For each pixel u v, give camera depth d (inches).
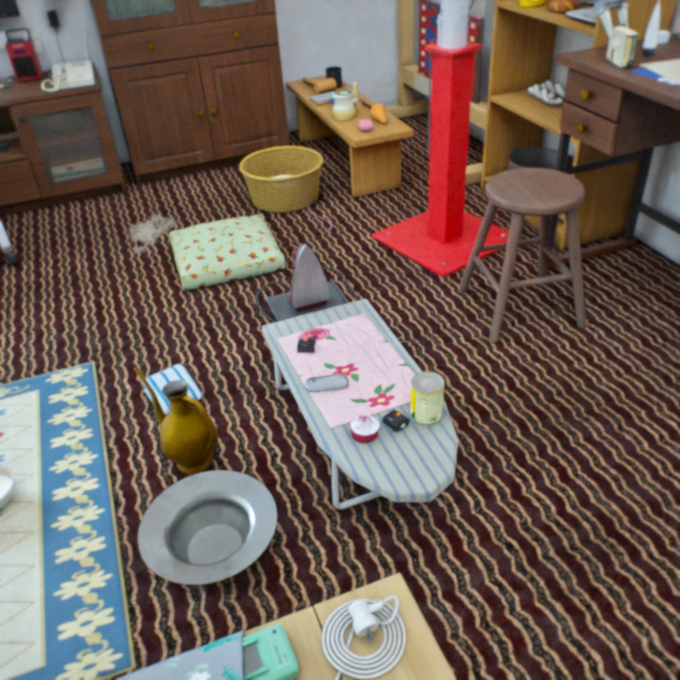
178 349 87.35
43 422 77.47
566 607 55.63
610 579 57.46
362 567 59.77
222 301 95.96
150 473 70.23
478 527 62.49
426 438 60.11
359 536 62.43
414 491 55.38
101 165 128.63
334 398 65.04
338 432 61.37
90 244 112.30
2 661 54.59
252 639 36.11
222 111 127.97
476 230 107.61
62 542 63.75
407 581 58.40
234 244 100.58
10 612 58.12
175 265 105.02
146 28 115.39
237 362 84.46
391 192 121.95
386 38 146.78
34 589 59.81
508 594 56.87
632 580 57.26
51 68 126.70
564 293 92.69
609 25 75.07
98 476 70.25
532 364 80.90
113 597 58.72
